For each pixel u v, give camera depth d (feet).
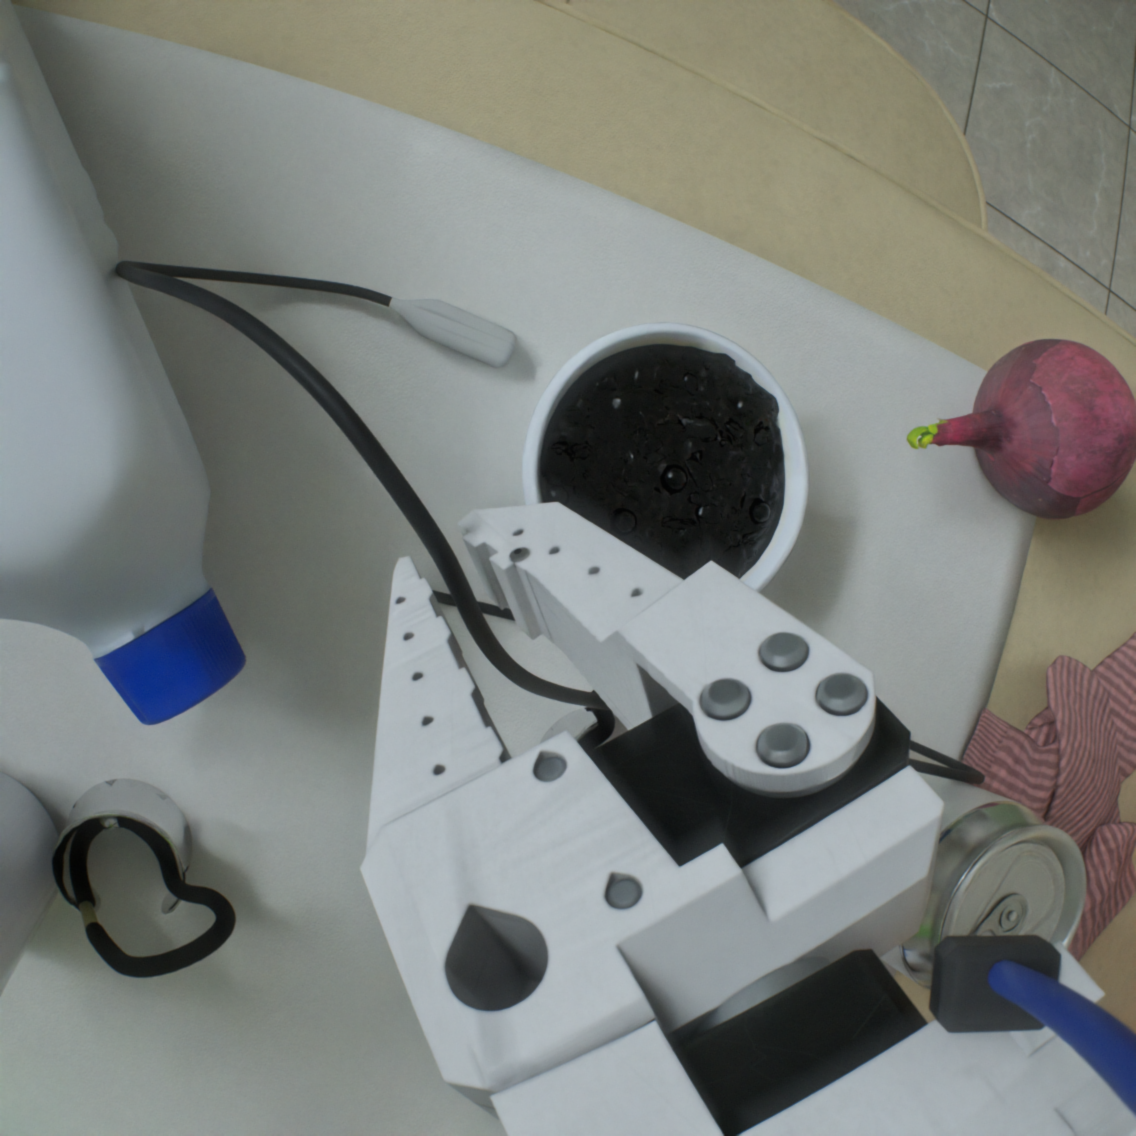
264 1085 1.030
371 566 1.040
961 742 1.278
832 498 1.196
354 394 1.025
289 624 1.018
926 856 0.338
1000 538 1.279
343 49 1.001
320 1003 1.046
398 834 0.377
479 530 0.554
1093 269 4.141
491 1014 0.312
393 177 1.021
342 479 1.026
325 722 1.034
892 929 0.359
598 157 1.093
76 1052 0.963
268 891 1.024
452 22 1.034
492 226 1.056
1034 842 0.840
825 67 1.835
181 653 0.776
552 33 1.071
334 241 1.008
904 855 0.337
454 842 0.368
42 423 0.610
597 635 0.456
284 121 0.982
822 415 1.186
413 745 0.439
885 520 1.220
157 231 0.952
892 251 1.215
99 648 0.765
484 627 0.567
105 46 0.914
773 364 1.163
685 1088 0.281
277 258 0.992
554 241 1.077
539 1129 0.275
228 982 1.014
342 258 1.012
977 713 1.283
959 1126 0.253
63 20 0.896
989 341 1.268
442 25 1.031
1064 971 0.269
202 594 0.807
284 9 0.977
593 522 0.982
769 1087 0.284
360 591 1.038
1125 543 1.364
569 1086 0.286
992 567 1.277
